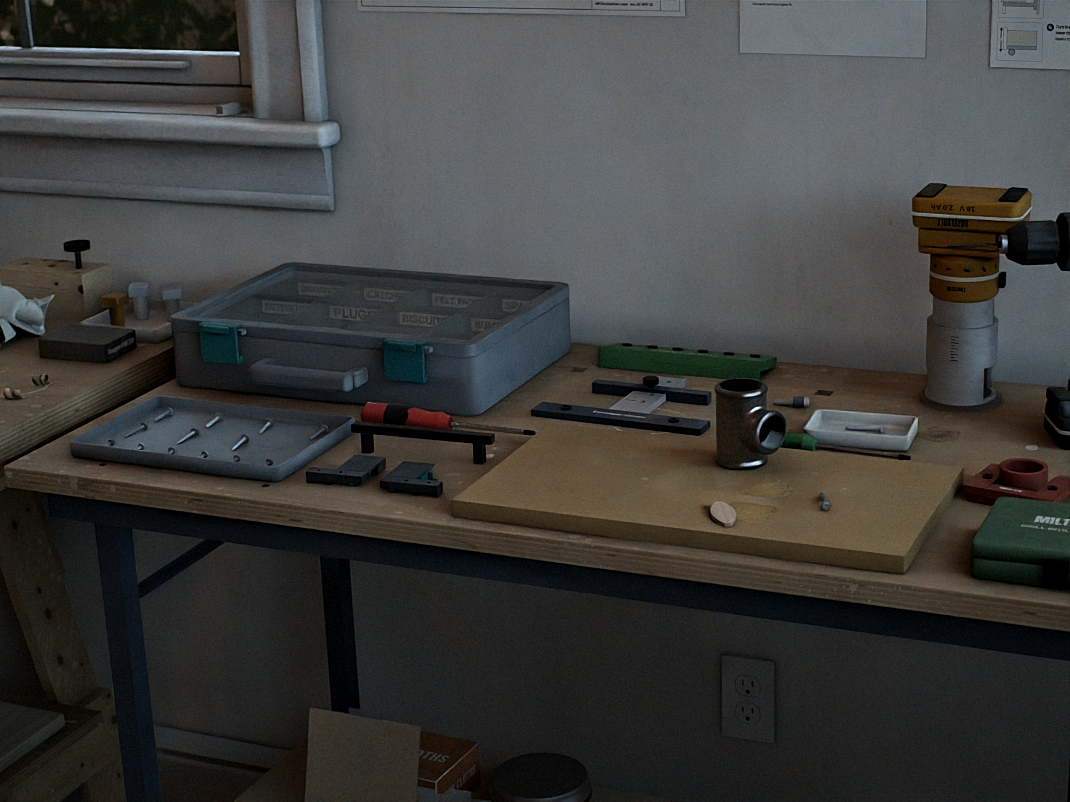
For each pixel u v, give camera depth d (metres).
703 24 2.296
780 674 2.511
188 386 2.343
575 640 2.621
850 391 2.239
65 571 2.866
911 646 2.426
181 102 2.709
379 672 2.769
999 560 1.712
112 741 2.869
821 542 1.771
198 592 2.858
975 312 2.131
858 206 2.286
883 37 2.214
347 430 2.142
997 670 2.389
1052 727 2.382
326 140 2.499
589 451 2.025
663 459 1.994
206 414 2.232
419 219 2.526
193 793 2.961
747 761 2.569
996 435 2.079
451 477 2.019
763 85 2.289
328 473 2.007
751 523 1.821
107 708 2.871
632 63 2.346
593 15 2.348
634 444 2.040
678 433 2.122
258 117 2.564
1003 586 1.708
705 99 2.323
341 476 2.002
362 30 2.478
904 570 1.741
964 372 2.146
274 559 2.784
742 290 2.376
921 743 2.460
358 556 1.983
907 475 1.924
